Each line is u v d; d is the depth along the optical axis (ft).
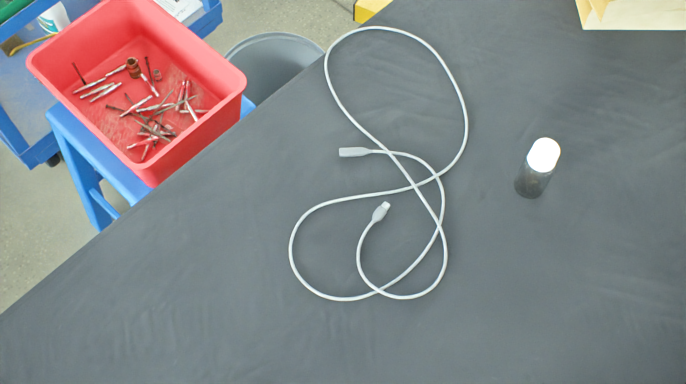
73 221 5.454
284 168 3.022
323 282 2.796
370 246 2.866
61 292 2.767
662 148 3.079
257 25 6.319
